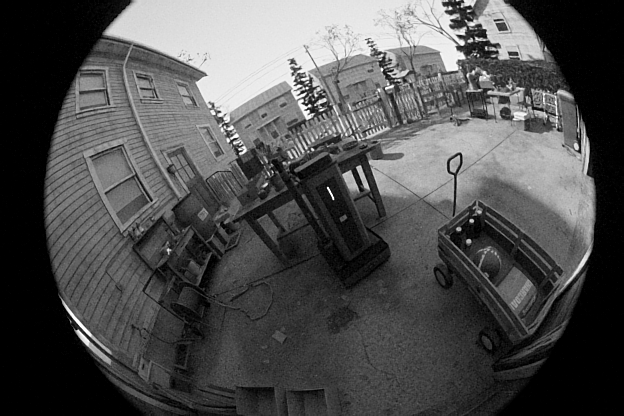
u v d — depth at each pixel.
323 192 0.995
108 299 0.639
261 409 0.564
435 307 0.861
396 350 0.758
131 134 1.776
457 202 1.452
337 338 1.012
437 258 1.151
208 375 0.876
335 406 0.503
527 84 1.365
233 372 0.915
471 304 0.707
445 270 0.870
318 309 1.299
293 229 2.113
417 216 1.622
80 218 0.551
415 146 2.916
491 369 0.255
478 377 0.277
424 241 1.350
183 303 1.262
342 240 1.162
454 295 0.840
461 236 0.947
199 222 2.591
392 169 2.621
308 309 1.336
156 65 2.356
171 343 1.132
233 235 3.249
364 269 1.297
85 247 0.552
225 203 3.959
